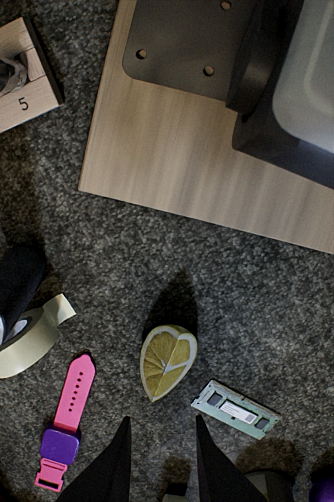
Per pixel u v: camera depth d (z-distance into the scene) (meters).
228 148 0.296
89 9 0.277
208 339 0.354
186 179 0.304
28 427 0.392
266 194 0.306
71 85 0.294
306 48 0.122
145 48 0.267
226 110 0.288
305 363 0.360
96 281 0.341
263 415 0.376
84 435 0.392
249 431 0.382
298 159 0.165
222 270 0.335
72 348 0.361
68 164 0.313
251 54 0.156
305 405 0.374
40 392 0.378
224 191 0.306
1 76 0.240
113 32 0.274
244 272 0.335
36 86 0.279
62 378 0.372
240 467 0.400
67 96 0.297
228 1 0.258
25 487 0.421
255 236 0.325
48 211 0.324
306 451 0.392
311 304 0.342
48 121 0.303
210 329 0.351
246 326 0.350
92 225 0.327
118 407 0.380
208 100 0.287
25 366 0.306
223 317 0.348
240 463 0.398
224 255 0.331
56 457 0.391
